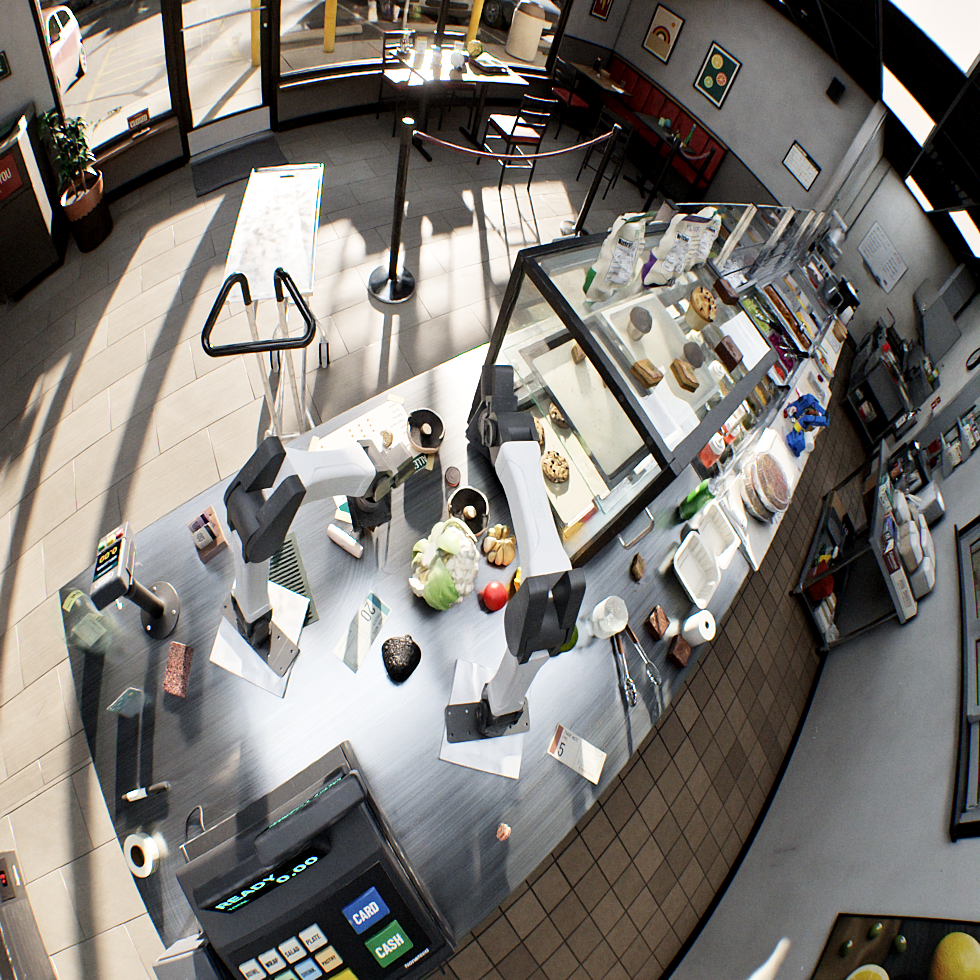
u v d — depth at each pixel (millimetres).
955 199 1514
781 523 2748
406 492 1037
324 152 3154
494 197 3402
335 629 861
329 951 471
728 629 2217
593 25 4075
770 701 2086
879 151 3049
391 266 2469
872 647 1806
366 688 829
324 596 883
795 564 2623
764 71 3017
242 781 677
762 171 3674
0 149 985
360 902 515
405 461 798
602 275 687
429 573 878
